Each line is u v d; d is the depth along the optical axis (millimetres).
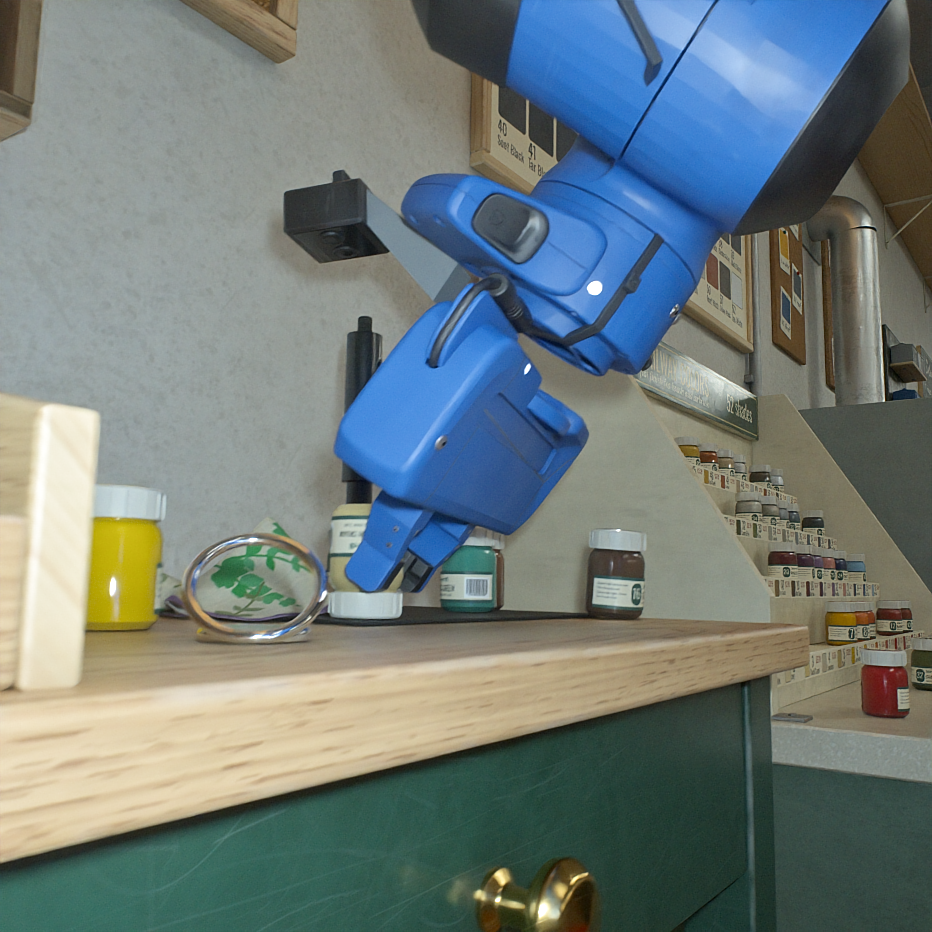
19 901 155
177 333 610
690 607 726
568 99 307
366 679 198
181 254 617
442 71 893
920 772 598
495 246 351
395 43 832
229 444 641
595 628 406
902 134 2511
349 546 399
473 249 364
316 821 213
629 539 520
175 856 181
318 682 186
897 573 1396
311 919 210
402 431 312
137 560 318
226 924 190
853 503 1447
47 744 137
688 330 1412
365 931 225
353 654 236
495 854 274
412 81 850
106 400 563
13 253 519
